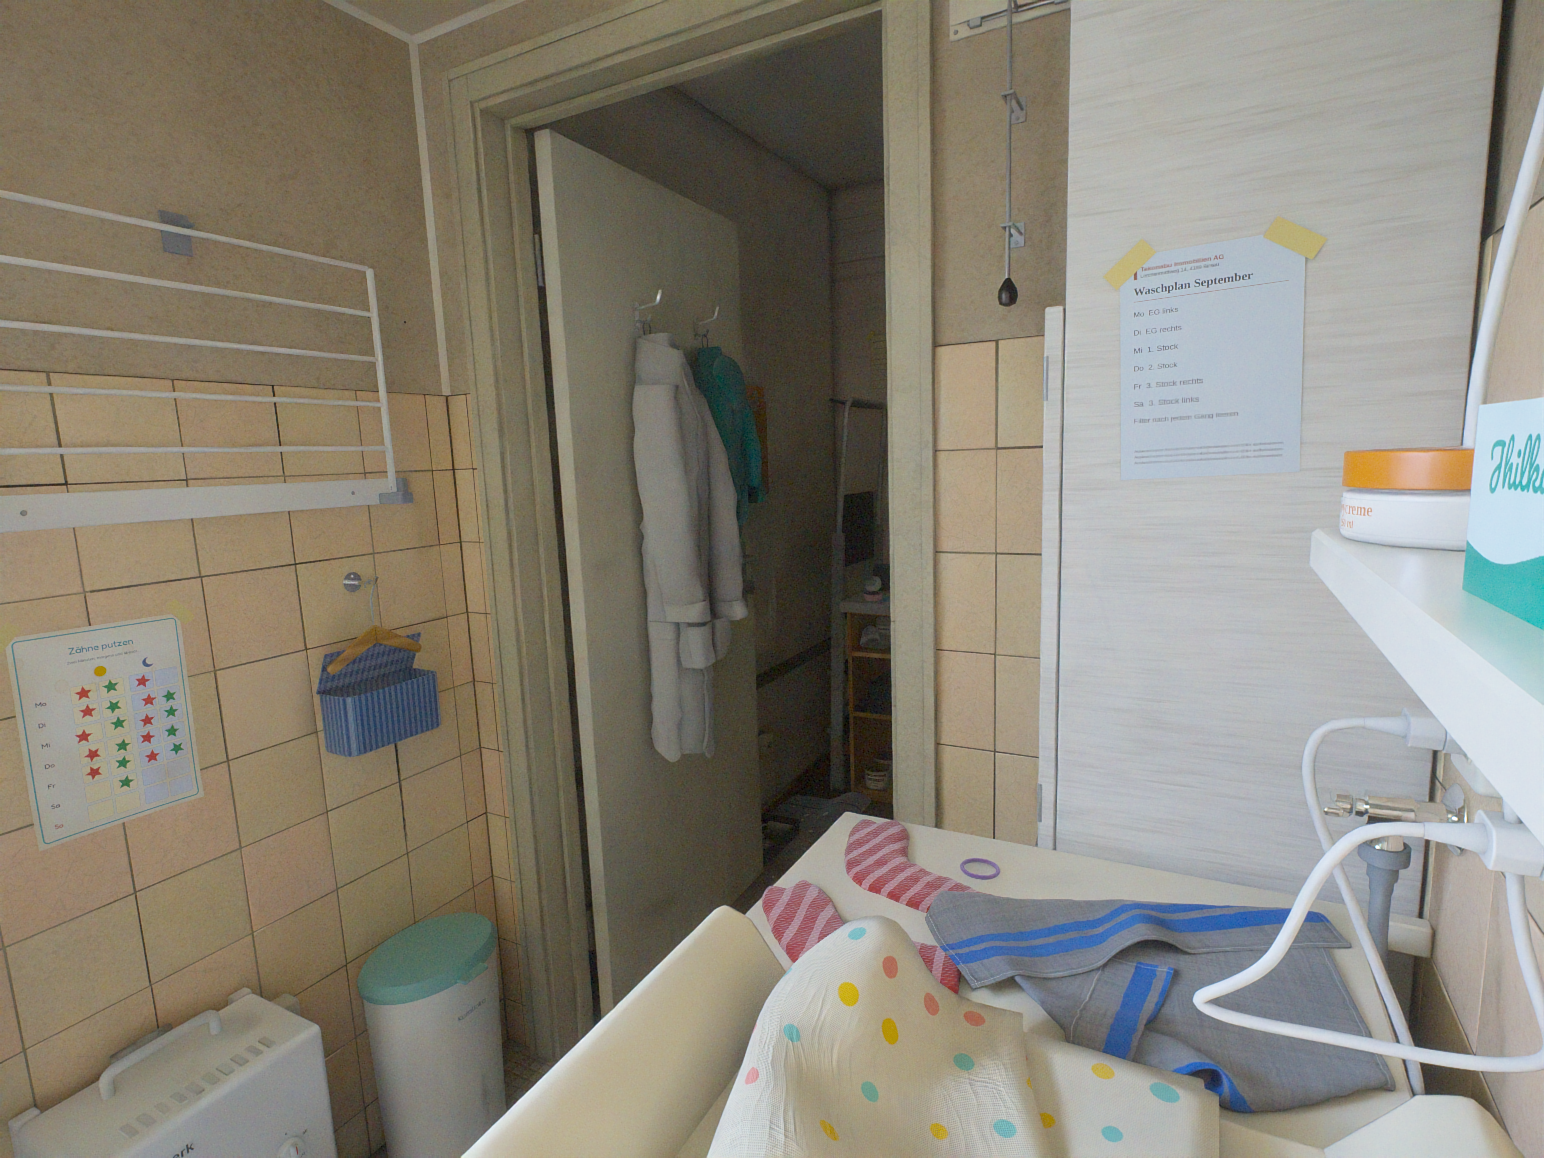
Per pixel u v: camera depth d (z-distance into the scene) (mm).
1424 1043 720
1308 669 750
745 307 2738
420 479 1630
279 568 1388
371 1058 1583
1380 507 283
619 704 1888
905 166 1157
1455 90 643
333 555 1474
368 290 1490
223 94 1286
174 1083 1138
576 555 1748
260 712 1369
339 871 1508
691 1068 514
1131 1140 448
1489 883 584
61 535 1121
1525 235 569
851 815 973
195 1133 1096
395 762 1605
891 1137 445
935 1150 443
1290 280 711
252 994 1330
